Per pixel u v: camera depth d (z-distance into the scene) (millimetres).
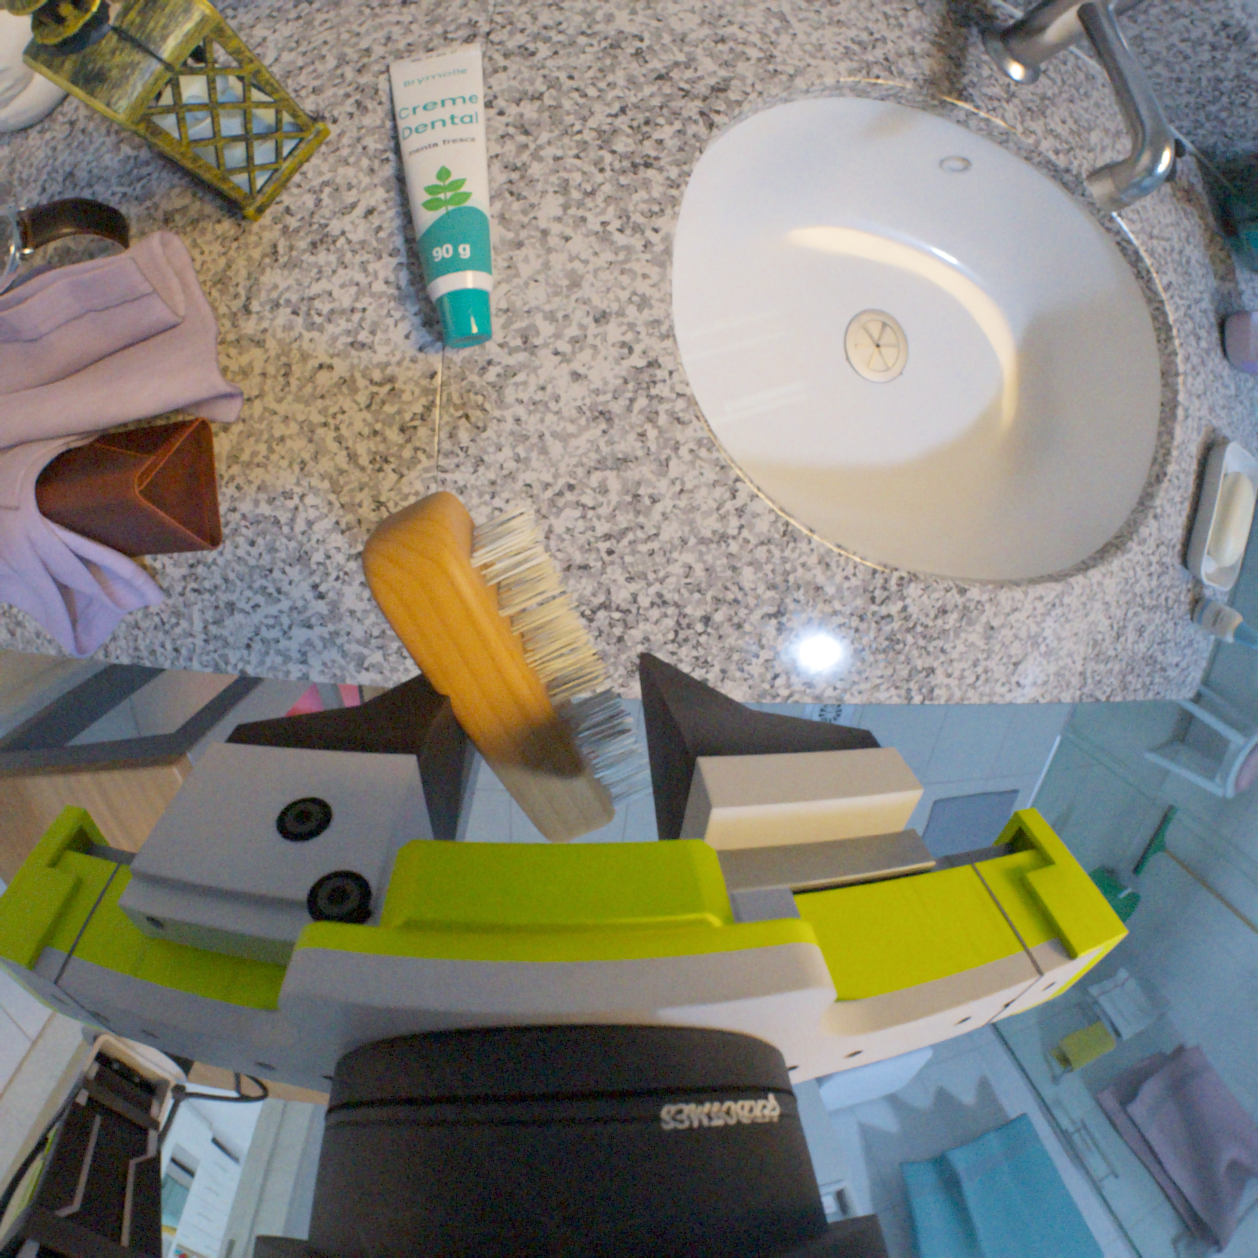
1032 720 1428
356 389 214
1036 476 385
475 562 100
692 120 185
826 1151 929
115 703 445
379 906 57
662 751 110
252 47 139
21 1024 315
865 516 394
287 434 216
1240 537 260
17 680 418
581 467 238
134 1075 230
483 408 224
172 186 161
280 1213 741
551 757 118
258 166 152
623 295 213
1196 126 156
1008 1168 899
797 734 94
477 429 227
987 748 1437
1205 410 255
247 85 111
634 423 234
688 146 190
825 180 294
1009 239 297
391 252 195
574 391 226
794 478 389
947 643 292
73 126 129
